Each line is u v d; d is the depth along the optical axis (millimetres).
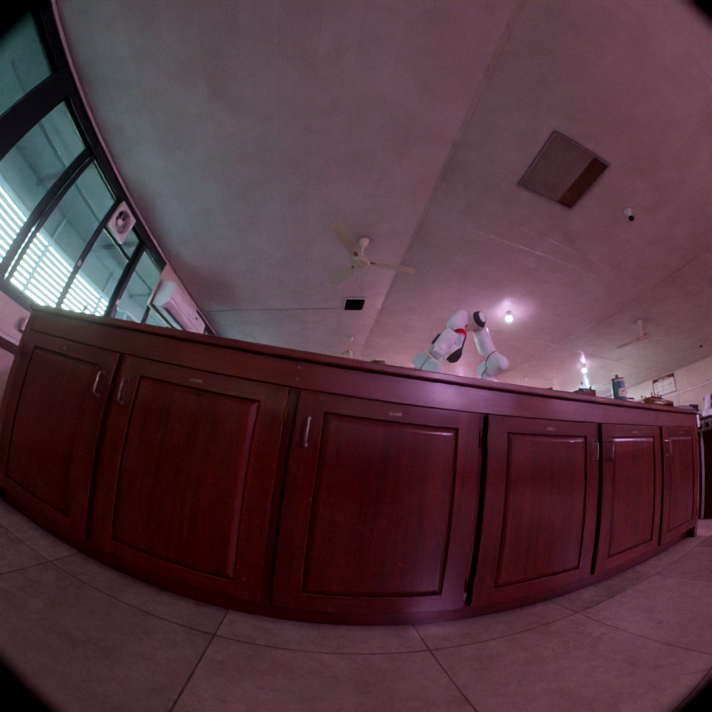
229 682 327
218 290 3822
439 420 920
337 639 602
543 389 1021
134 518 644
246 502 740
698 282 2532
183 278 3425
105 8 490
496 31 1073
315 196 2534
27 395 665
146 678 239
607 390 7504
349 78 1480
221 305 4214
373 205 2712
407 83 1530
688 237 2009
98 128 1291
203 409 809
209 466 755
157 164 1825
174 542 649
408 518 795
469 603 717
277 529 745
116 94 1115
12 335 1075
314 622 681
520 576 758
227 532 696
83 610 333
